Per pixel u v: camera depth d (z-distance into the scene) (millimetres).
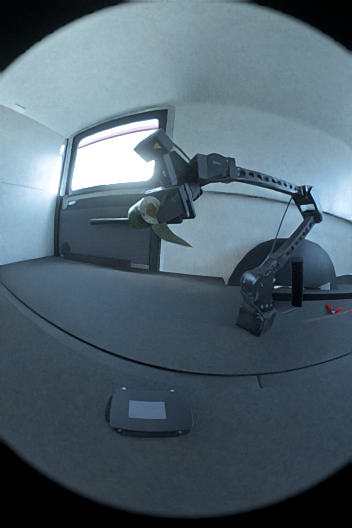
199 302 612
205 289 775
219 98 747
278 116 756
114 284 711
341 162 738
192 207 263
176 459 67
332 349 246
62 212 1154
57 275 685
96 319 390
